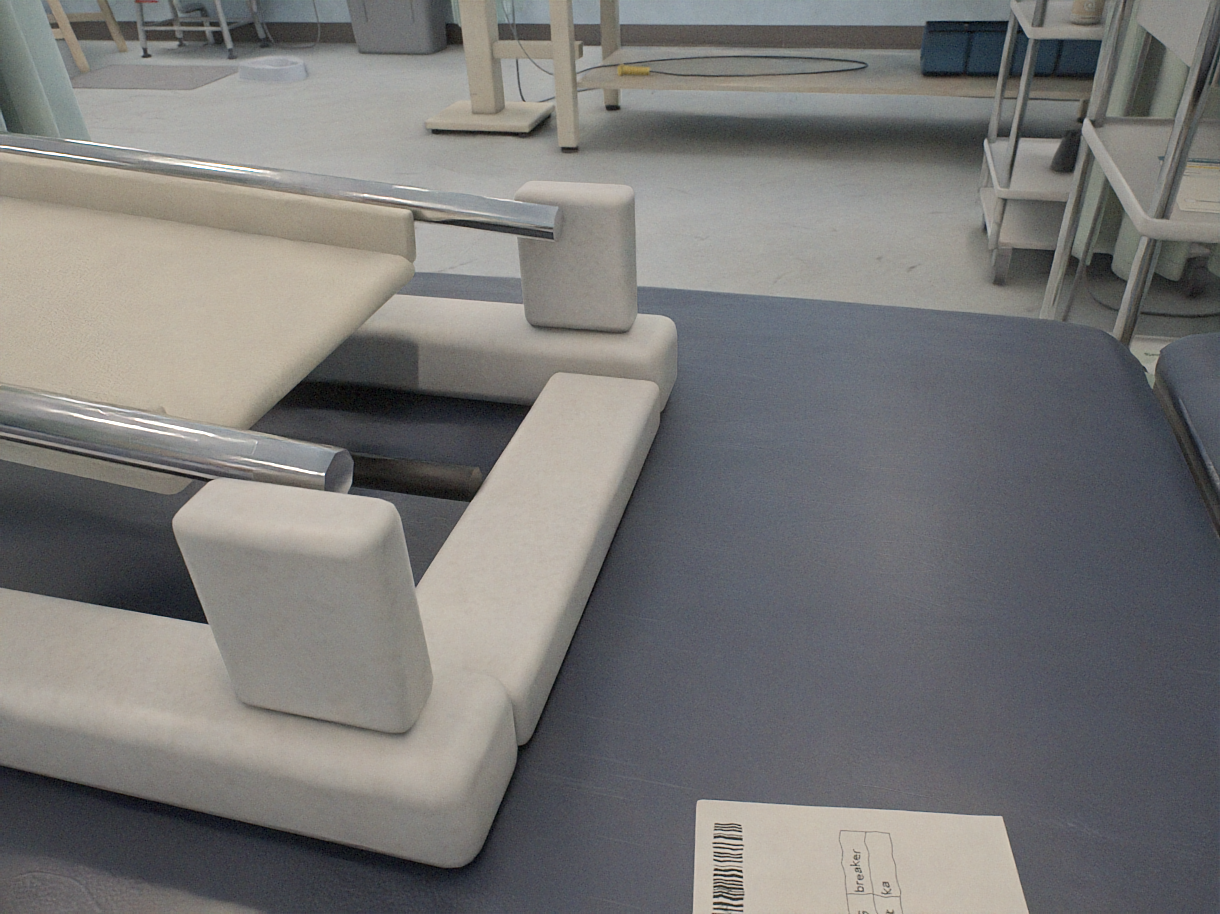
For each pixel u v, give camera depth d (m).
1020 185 2.038
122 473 0.313
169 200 0.474
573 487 0.402
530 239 0.471
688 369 0.554
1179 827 0.295
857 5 4.310
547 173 2.937
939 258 2.253
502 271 2.282
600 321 0.487
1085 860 0.285
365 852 0.297
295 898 0.285
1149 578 0.393
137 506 0.461
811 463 0.468
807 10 4.374
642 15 4.571
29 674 0.301
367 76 4.272
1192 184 1.047
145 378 0.352
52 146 0.488
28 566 0.424
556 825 0.302
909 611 0.377
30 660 0.306
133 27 5.291
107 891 0.289
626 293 0.476
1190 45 0.954
